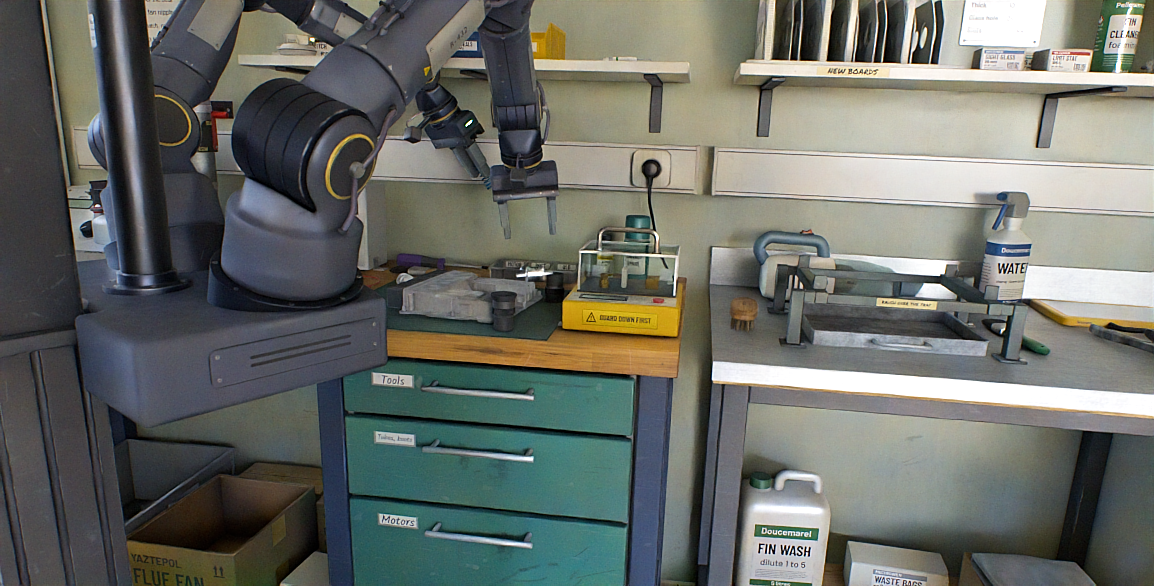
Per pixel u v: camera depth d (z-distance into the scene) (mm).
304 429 1919
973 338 1228
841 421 1709
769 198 1610
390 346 1168
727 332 1259
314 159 691
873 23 1285
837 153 1532
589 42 1583
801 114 1558
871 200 1545
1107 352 1224
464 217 1718
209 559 1430
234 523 1762
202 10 1043
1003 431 1661
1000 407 1093
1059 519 1691
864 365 1104
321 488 1775
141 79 776
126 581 806
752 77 1351
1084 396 1034
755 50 1480
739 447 1162
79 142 1768
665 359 1108
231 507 1752
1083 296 1545
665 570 1868
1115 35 1341
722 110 1579
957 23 1474
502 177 1217
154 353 642
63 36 1750
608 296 1208
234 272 750
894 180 1526
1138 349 1250
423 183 1712
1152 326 1371
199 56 1023
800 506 1554
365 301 809
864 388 1076
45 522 734
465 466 1247
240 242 734
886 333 1286
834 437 1720
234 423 1945
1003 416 1095
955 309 1147
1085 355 1201
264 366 724
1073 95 1375
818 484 1591
